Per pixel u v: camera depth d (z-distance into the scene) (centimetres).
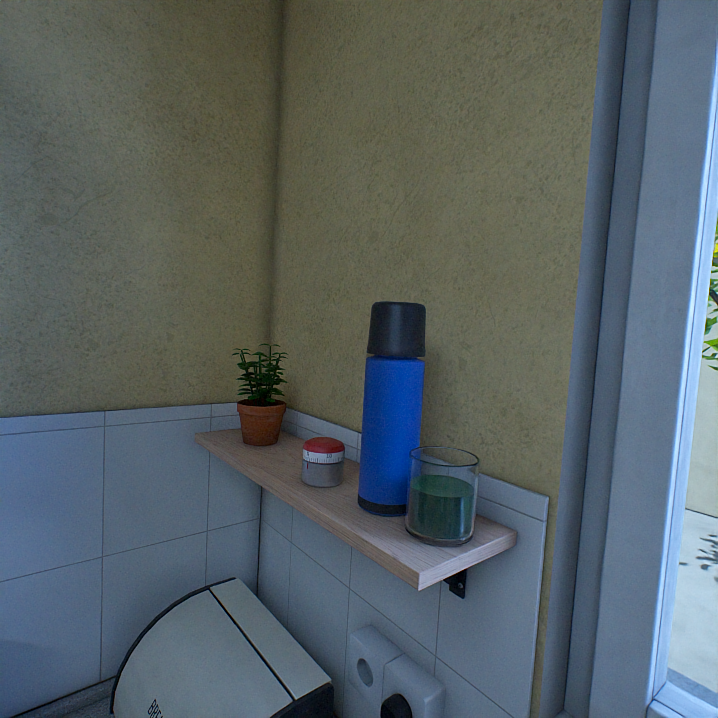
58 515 80.2
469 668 59.6
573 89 49.8
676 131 45.7
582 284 50.1
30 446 76.7
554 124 51.4
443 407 64.1
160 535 91.8
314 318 89.7
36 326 76.5
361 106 78.2
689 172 44.8
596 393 53.7
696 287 45.9
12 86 71.7
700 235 44.9
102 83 79.3
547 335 52.1
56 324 78.2
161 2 83.9
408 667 65.9
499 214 57.0
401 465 55.4
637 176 50.3
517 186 55.1
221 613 85.1
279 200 100.4
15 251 73.8
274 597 100.7
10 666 77.8
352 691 79.0
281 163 99.7
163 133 86.2
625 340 49.4
